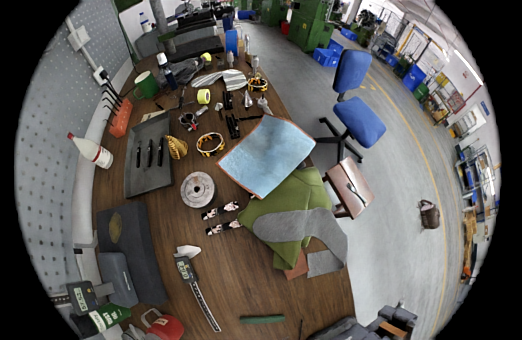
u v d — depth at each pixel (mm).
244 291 236
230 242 275
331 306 215
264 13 2678
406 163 1366
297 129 337
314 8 1270
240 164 337
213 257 261
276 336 186
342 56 614
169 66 499
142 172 318
